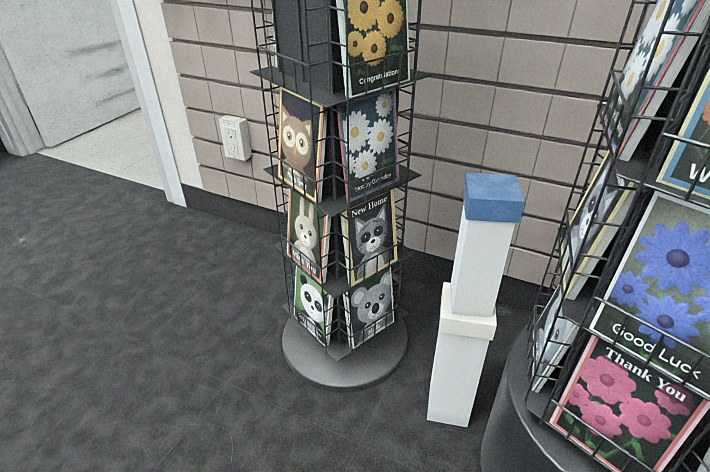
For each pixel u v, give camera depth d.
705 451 0.554
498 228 0.693
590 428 0.580
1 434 0.975
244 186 1.469
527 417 0.678
